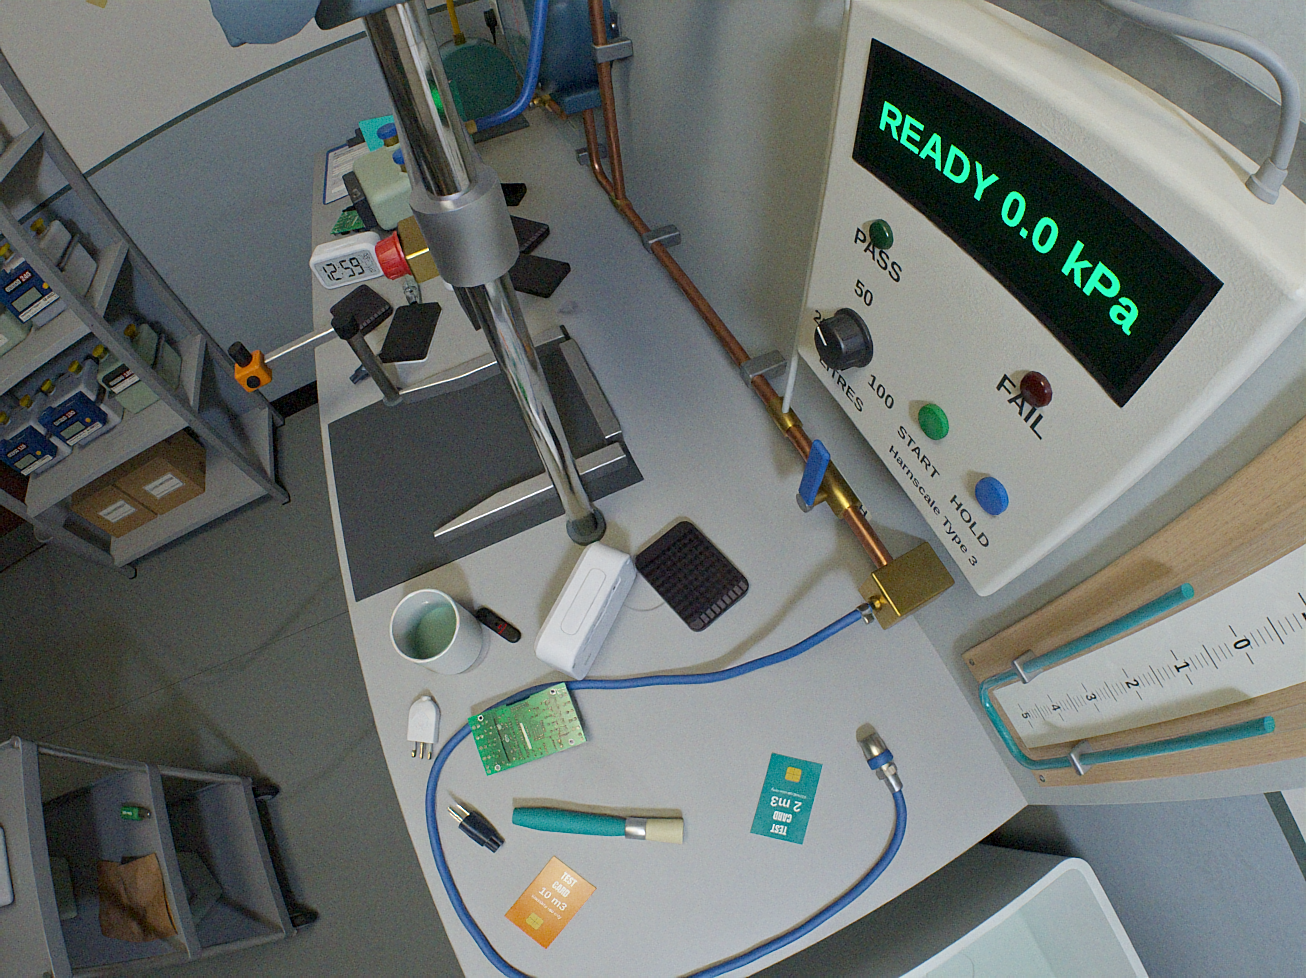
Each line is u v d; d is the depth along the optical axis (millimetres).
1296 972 198
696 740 551
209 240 1327
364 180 814
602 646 608
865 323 343
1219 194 124
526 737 539
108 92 869
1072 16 182
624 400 777
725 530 671
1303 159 122
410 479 726
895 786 494
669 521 681
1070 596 338
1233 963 268
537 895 471
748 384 660
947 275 259
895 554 591
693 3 471
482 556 669
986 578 323
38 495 1208
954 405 295
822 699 564
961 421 295
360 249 894
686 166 673
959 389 286
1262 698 199
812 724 551
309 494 1780
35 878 460
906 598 490
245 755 1325
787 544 657
